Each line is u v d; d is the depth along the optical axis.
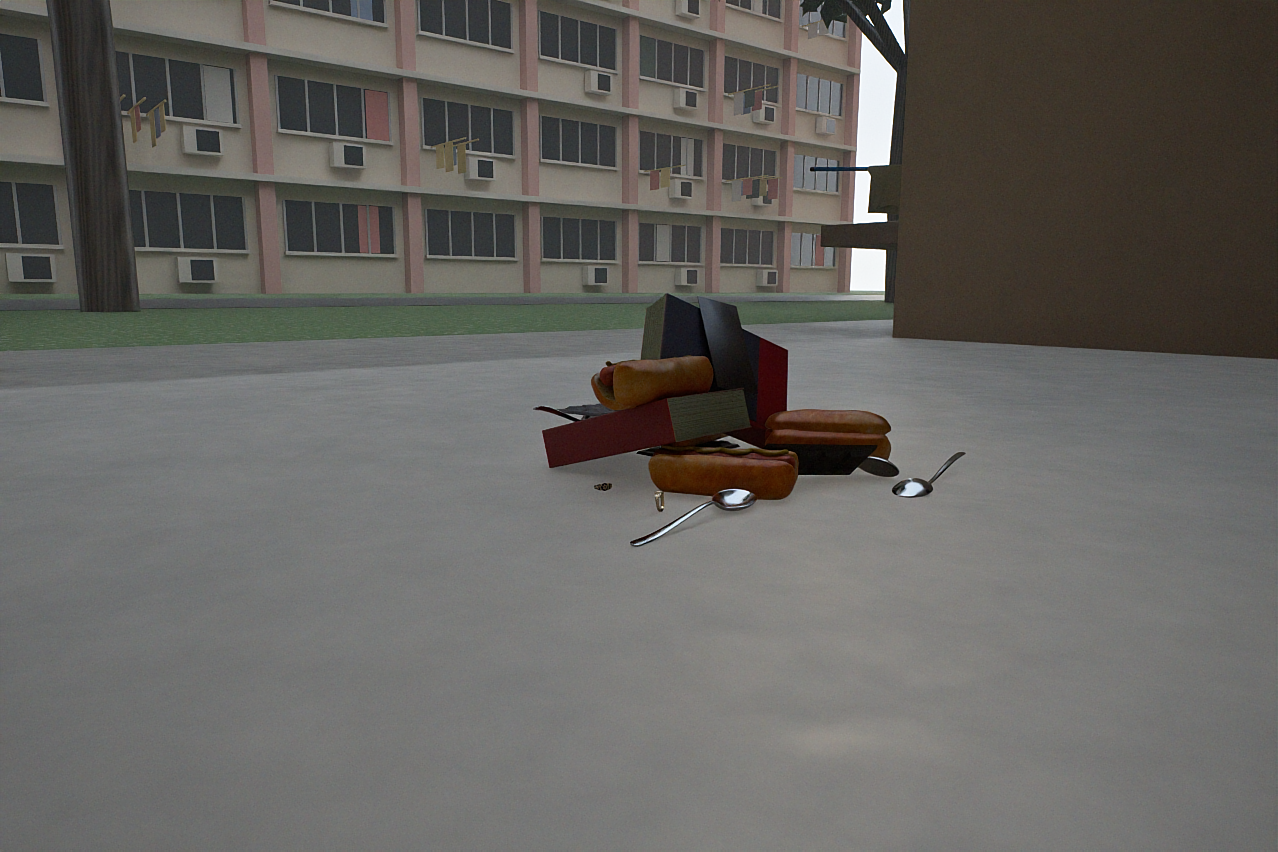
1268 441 1.180
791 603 0.569
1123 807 0.347
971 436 1.210
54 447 1.100
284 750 0.387
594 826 0.333
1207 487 0.906
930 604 0.568
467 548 0.685
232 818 0.337
